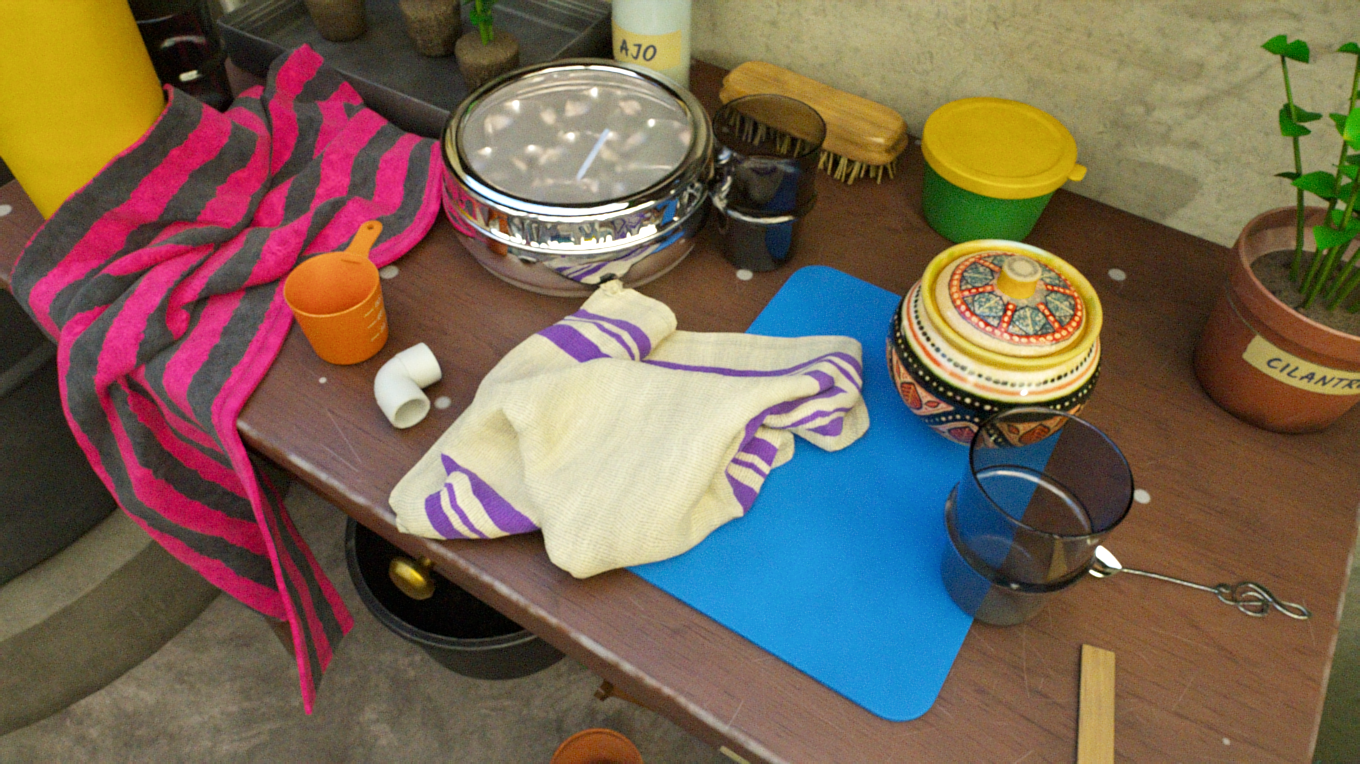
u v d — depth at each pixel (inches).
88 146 25.56
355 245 26.51
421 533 22.55
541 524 22.17
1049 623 21.62
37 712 50.82
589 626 21.44
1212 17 26.34
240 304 27.50
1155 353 27.01
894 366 23.58
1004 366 21.49
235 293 27.90
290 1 37.05
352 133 31.26
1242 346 24.10
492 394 22.92
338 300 27.14
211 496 31.06
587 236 26.16
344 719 51.67
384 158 30.60
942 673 20.67
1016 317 21.75
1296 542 23.07
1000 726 20.09
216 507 31.39
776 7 33.66
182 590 53.40
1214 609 21.89
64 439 45.79
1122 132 29.79
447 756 50.47
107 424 28.25
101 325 25.91
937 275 23.35
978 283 22.41
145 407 27.79
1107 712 20.18
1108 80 28.99
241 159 28.90
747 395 22.43
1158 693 20.59
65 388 26.46
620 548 21.44
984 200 28.00
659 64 32.27
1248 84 26.93
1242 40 26.30
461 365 26.41
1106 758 19.56
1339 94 25.86
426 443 24.67
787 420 23.28
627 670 20.86
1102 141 30.33
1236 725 20.16
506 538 22.88
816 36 33.54
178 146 27.36
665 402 22.94
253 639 54.58
